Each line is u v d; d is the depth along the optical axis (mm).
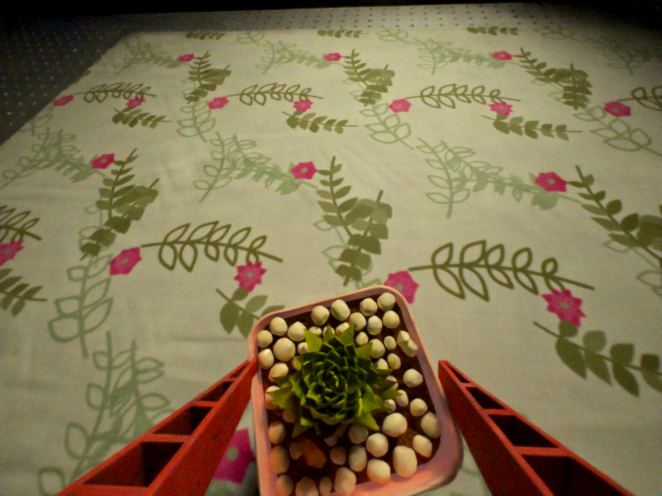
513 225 248
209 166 317
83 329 223
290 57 441
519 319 205
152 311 227
